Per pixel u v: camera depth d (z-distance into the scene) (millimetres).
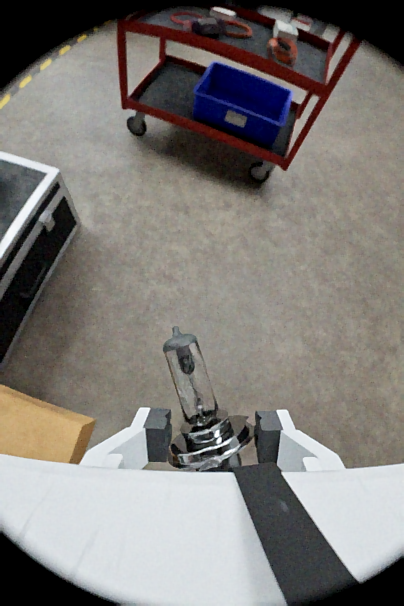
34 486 65
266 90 1141
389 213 1421
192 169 1224
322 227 1280
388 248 1338
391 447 1029
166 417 118
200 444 114
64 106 1198
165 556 51
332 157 1456
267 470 76
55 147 1117
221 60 1548
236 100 1186
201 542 55
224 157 1285
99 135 1182
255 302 1091
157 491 68
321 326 1121
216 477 74
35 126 1131
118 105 1261
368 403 1064
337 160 1458
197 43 753
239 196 1231
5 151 1063
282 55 778
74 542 52
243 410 958
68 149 1127
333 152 1473
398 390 1111
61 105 1197
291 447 103
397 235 1383
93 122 1199
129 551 51
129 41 1459
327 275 1203
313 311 1134
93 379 888
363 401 1062
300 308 1126
